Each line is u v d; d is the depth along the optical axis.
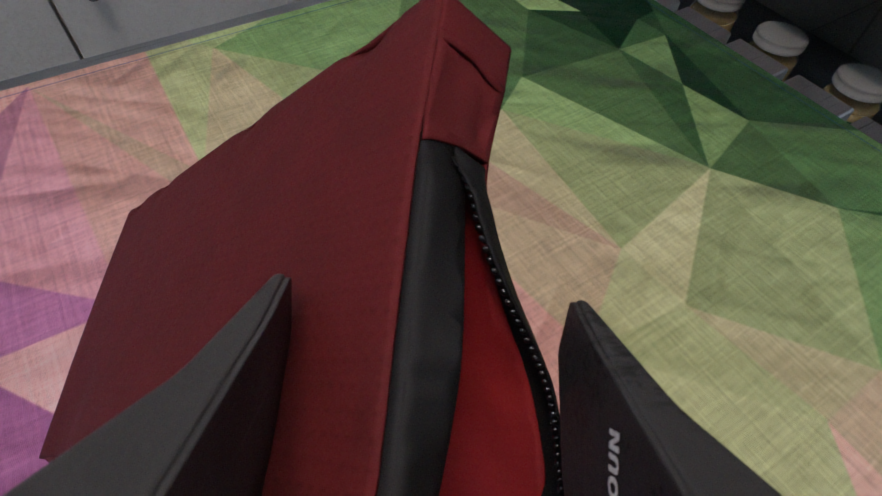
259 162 0.138
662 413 0.070
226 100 0.400
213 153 0.174
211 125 0.383
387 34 0.115
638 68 0.440
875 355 0.291
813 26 0.955
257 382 0.077
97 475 0.052
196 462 0.058
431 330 0.082
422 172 0.089
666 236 0.335
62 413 0.202
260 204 0.127
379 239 0.089
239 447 0.072
